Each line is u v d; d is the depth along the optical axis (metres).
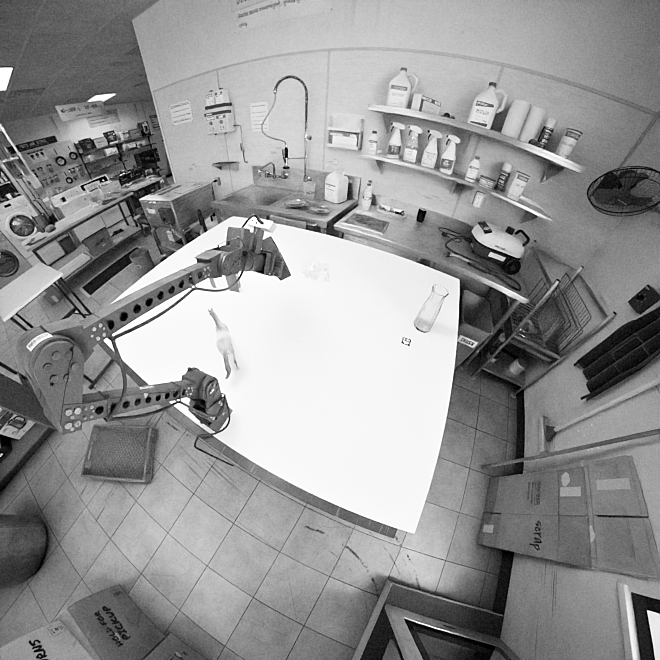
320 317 0.937
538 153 0.802
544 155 0.791
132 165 5.222
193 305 0.954
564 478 0.779
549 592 0.560
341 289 1.052
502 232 1.195
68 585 0.652
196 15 0.935
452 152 1.097
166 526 1.011
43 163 3.065
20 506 0.825
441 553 0.997
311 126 1.493
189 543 0.974
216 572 0.893
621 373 0.680
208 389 0.534
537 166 0.985
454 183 1.363
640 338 0.630
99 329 0.241
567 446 0.925
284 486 0.554
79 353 0.201
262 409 0.689
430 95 1.002
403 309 0.994
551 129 0.735
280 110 1.454
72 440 1.212
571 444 0.902
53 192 3.580
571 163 0.736
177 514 1.072
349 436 0.651
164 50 1.193
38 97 1.788
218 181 2.246
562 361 1.240
